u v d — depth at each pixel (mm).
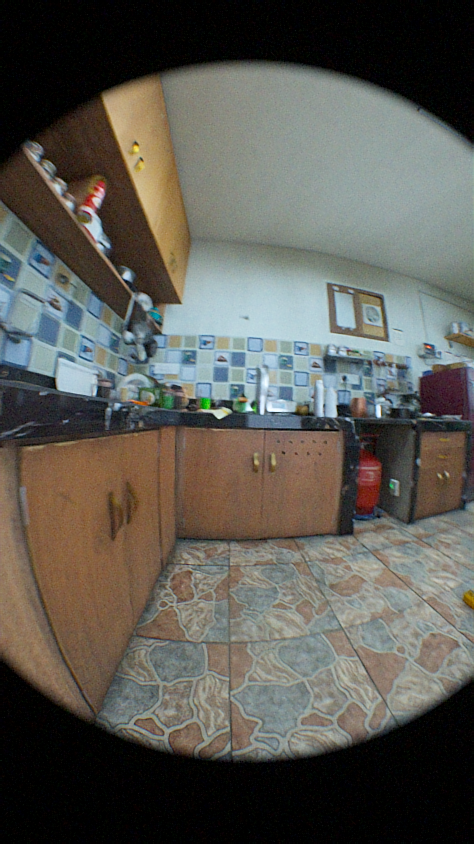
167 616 544
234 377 1784
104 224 839
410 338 1983
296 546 1034
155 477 761
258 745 175
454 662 260
